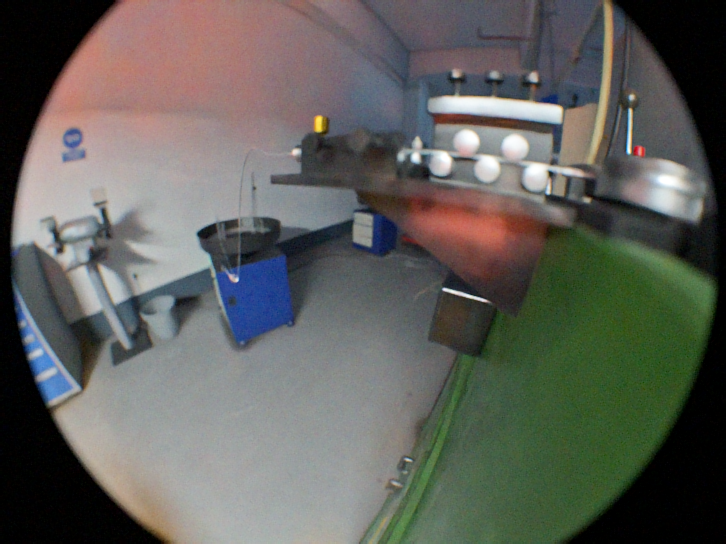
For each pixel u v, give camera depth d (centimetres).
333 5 208.7
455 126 18.4
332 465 74.3
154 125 117.9
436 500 14.6
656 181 5.8
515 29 245.5
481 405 19.4
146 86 98.8
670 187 5.1
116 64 70.1
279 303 157.1
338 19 227.6
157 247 147.7
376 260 302.7
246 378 115.3
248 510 47.8
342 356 142.6
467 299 39.2
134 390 81.6
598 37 159.7
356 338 160.6
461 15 252.3
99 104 73.1
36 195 49.9
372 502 58.7
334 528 47.2
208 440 72.9
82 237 73.2
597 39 165.5
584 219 9.2
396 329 172.0
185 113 136.9
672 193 5.1
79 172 76.7
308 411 101.2
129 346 107.4
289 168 261.5
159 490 40.3
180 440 67.3
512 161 15.9
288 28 182.2
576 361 6.5
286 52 196.0
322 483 65.6
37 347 37.2
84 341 90.2
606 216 6.9
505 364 17.4
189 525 32.6
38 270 53.8
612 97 26.2
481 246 19.4
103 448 41.7
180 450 62.5
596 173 12.6
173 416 77.9
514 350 16.4
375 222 300.2
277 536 40.4
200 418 82.7
